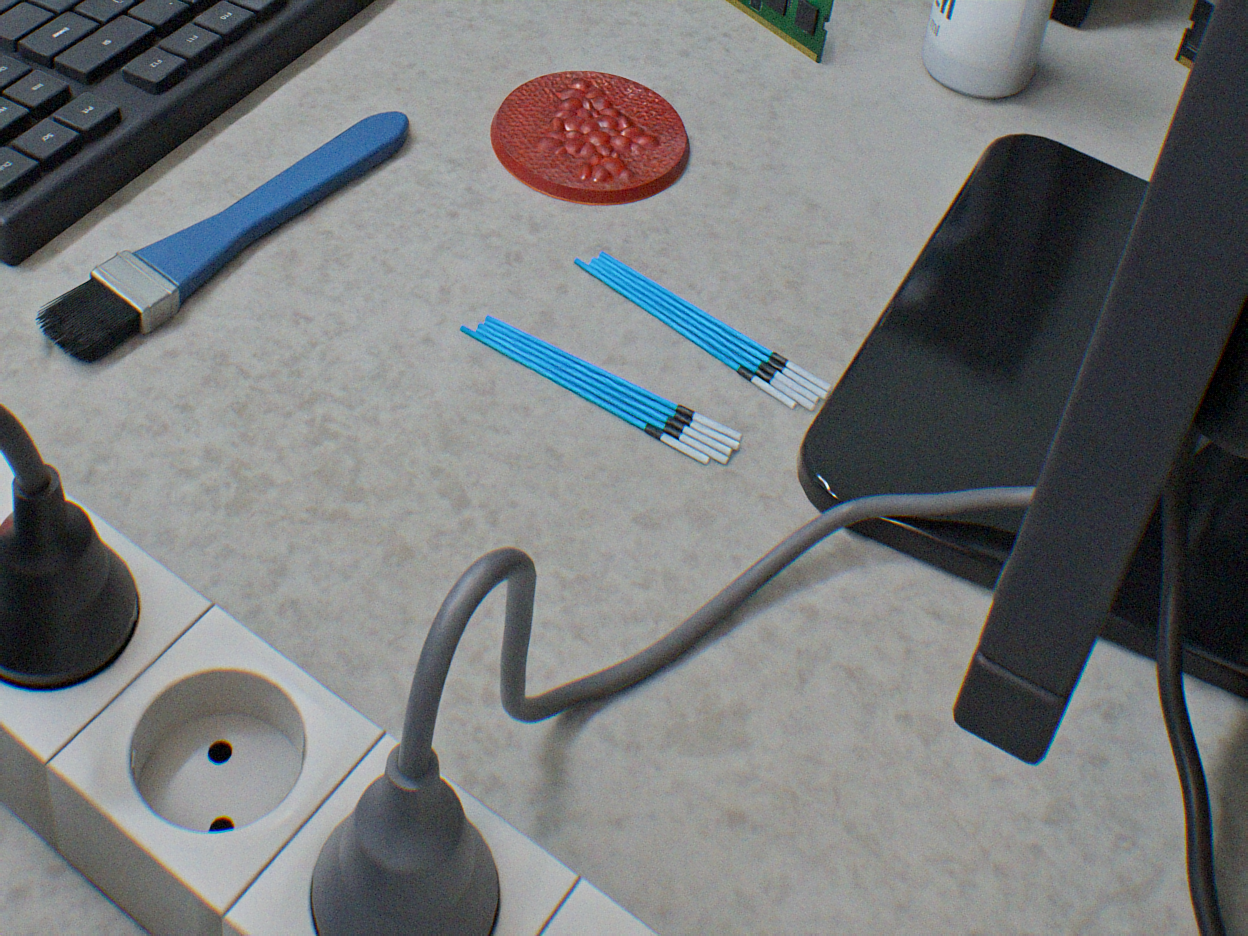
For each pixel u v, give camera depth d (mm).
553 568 468
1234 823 417
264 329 537
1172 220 243
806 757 425
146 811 362
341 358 529
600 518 484
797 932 389
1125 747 433
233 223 564
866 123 646
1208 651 445
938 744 430
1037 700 302
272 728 399
